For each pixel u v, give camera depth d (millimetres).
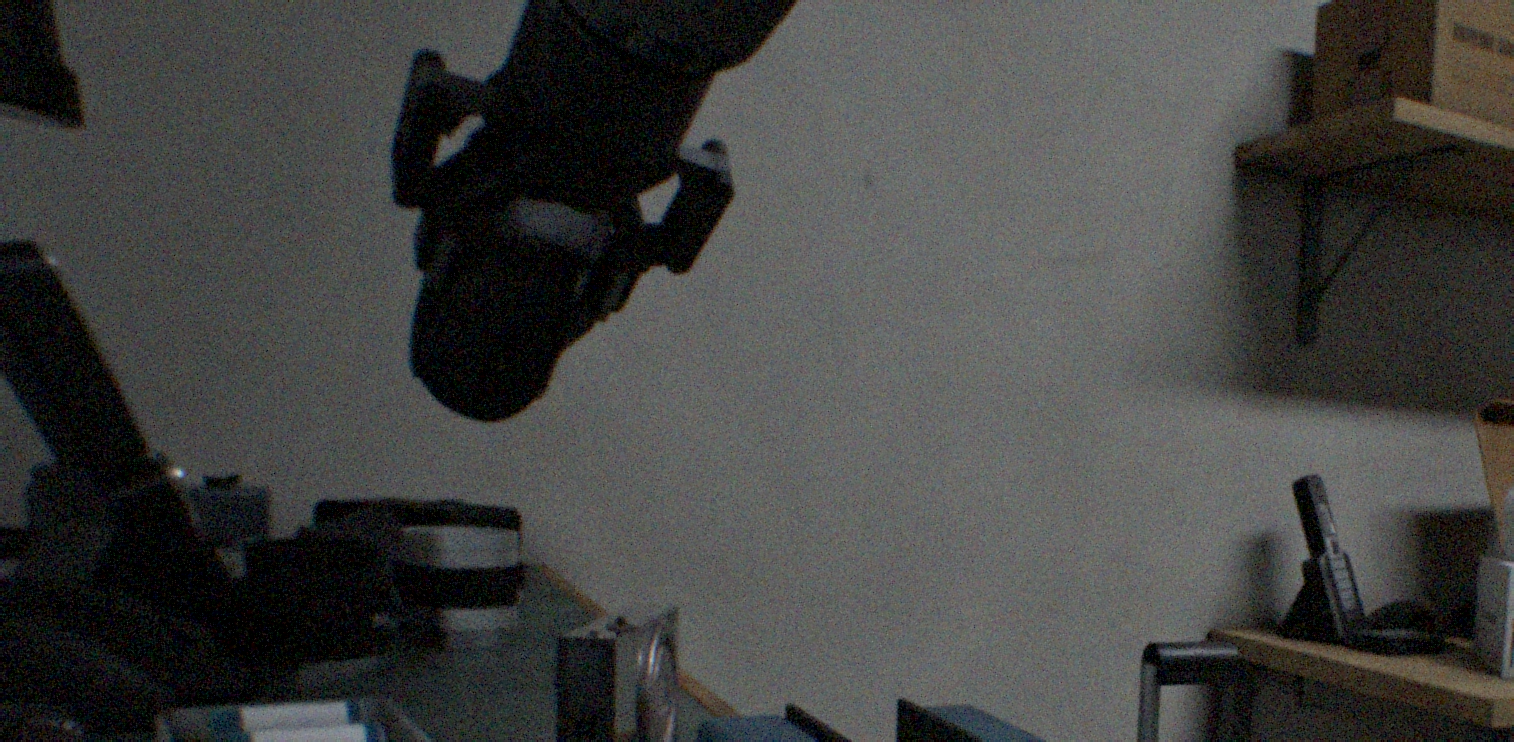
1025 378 1382
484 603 705
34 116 735
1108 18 1381
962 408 1349
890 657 1342
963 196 1321
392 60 1047
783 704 1289
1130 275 1434
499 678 630
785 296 1240
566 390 1151
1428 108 1279
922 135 1291
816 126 1236
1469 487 1746
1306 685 1633
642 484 1194
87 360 574
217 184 998
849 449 1292
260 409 1031
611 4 465
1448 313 1687
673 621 489
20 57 712
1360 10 1397
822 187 1246
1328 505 1519
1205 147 1463
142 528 575
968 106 1312
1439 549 1731
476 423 1116
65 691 477
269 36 1003
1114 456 1452
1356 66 1406
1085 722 1475
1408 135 1312
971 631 1386
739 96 1195
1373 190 1575
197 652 507
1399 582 1701
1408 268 1642
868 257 1278
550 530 1158
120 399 584
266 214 1016
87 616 487
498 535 710
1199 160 1462
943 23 1288
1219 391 1515
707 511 1228
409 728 446
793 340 1250
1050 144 1364
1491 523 1776
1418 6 1327
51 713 305
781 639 1280
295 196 1025
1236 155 1486
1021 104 1342
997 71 1323
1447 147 1345
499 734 517
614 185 563
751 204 1213
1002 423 1375
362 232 1052
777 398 1248
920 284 1309
